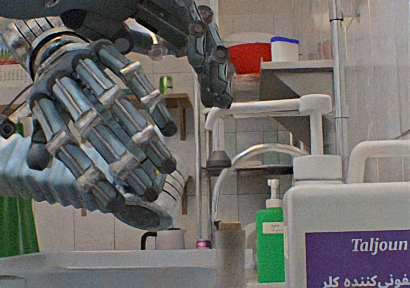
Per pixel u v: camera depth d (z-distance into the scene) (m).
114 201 0.459
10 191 0.941
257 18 3.371
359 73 1.387
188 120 3.339
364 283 0.626
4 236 3.318
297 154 1.583
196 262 1.007
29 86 0.669
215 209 1.580
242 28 3.370
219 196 1.585
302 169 0.682
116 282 0.659
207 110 1.341
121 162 0.453
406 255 0.627
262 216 2.080
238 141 3.314
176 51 0.608
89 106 0.473
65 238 3.315
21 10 0.532
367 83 1.298
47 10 0.548
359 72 1.387
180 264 1.008
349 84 1.532
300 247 0.634
